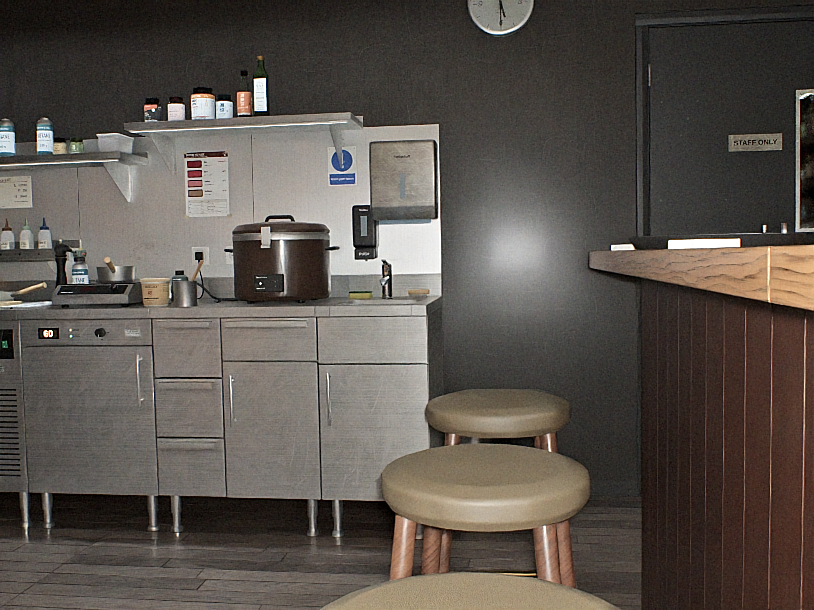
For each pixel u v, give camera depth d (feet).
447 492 3.896
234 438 10.285
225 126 11.276
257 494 10.290
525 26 11.519
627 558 9.347
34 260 12.319
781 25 11.118
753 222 11.325
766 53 11.166
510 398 6.236
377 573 9.066
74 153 11.550
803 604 3.036
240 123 11.205
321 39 11.910
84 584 8.882
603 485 11.766
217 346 10.241
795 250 1.870
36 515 11.344
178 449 10.393
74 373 10.518
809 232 11.234
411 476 4.122
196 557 9.648
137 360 10.244
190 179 12.294
